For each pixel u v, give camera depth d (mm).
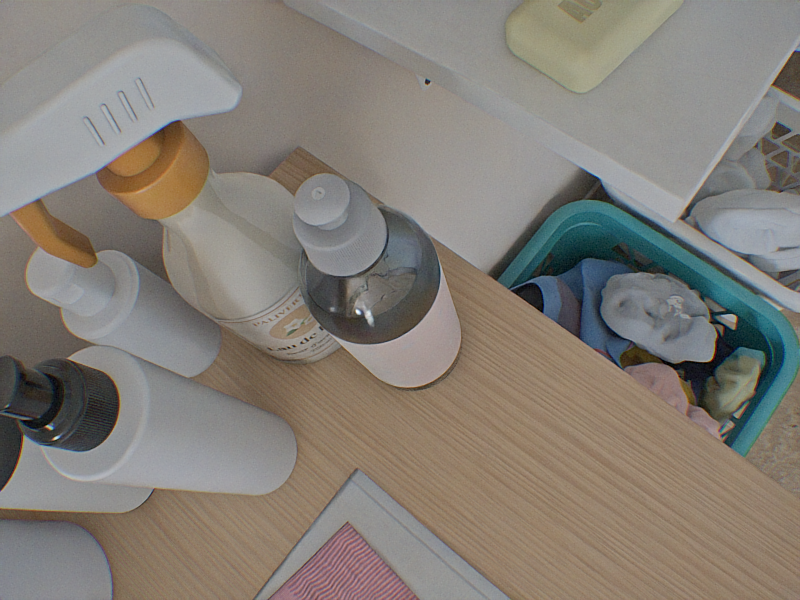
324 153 442
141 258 358
